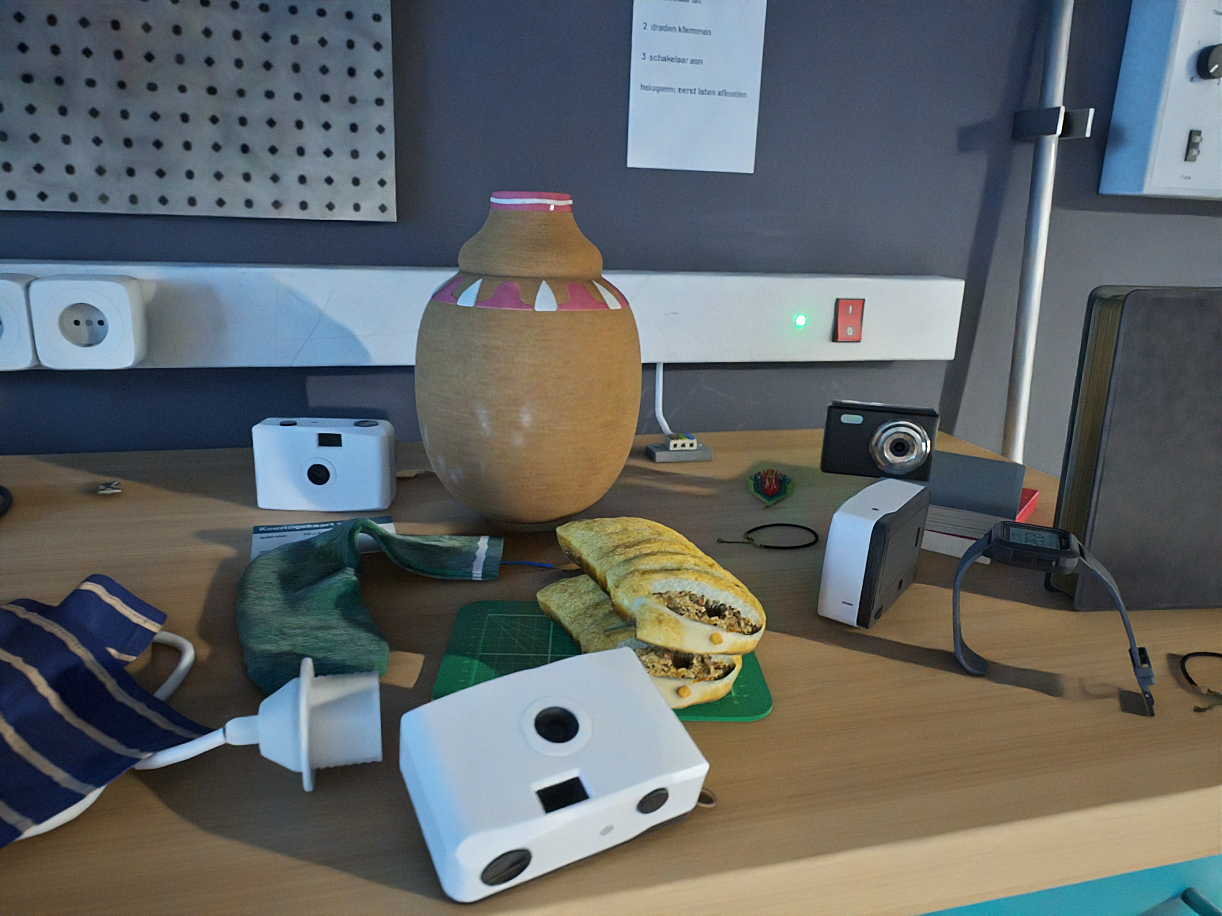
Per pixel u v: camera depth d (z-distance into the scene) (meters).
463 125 0.902
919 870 0.375
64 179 0.802
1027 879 0.394
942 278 1.046
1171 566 0.592
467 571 0.607
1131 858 0.409
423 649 0.514
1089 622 0.581
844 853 0.363
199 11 0.795
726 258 1.015
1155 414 0.563
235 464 0.851
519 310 0.613
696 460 0.920
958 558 0.683
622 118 0.942
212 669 0.484
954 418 1.157
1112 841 0.403
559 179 0.941
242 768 0.401
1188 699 0.491
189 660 0.481
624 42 0.921
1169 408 0.563
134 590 0.575
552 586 0.547
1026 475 0.914
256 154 0.838
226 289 0.830
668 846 0.362
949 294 1.036
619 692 0.376
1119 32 1.069
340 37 0.830
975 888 0.387
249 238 0.878
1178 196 1.080
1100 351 0.574
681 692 0.445
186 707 0.447
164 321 0.823
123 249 0.851
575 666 0.384
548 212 0.643
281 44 0.819
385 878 0.340
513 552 0.662
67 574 0.595
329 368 0.931
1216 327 0.552
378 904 0.327
